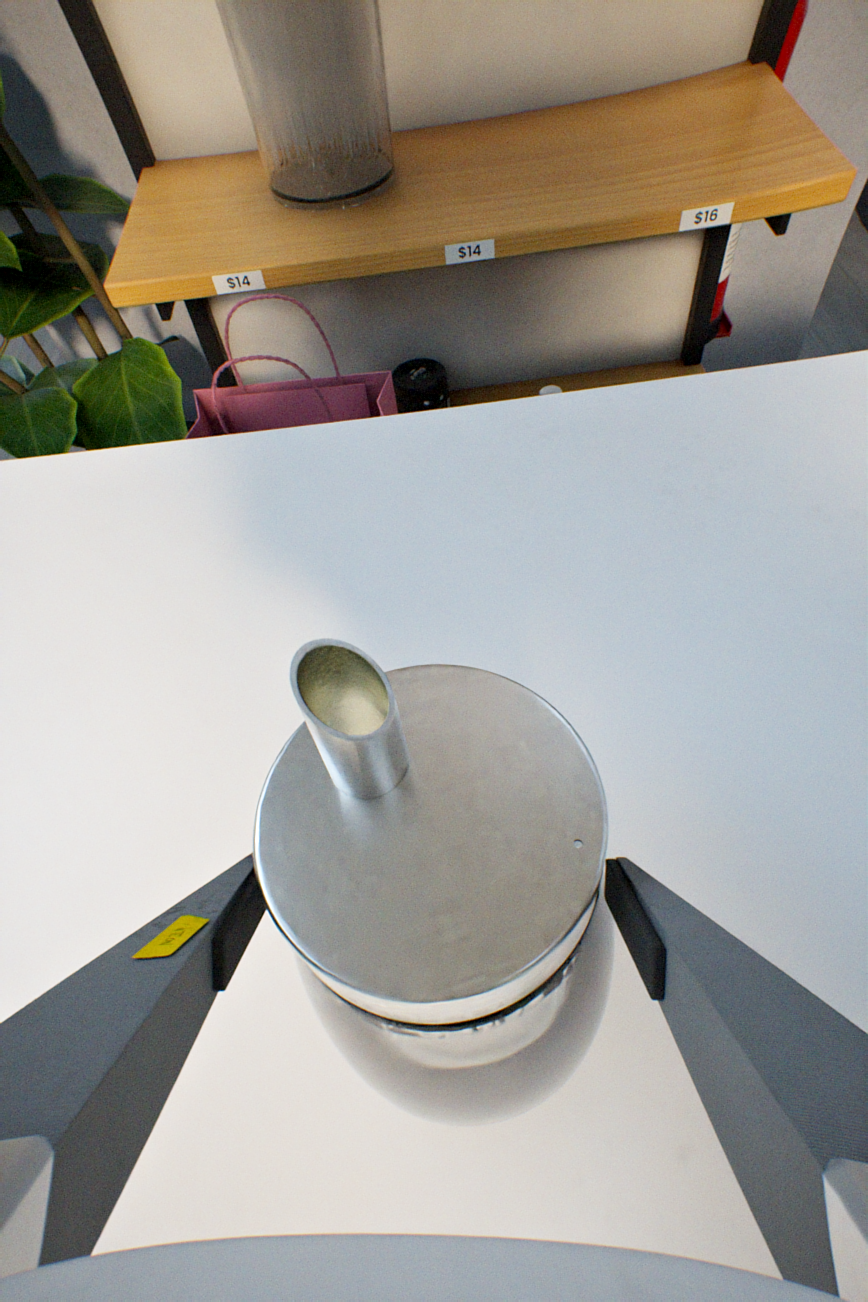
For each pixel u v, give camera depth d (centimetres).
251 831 24.6
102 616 31.1
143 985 9.2
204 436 65.2
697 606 28.5
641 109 70.1
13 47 104.3
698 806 23.7
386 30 68.1
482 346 92.3
